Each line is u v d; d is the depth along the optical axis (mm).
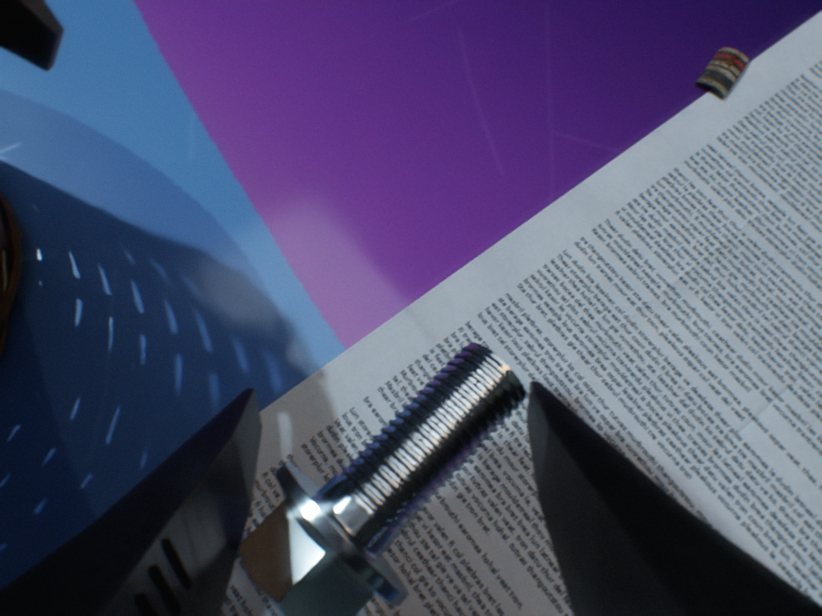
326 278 274
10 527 235
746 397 259
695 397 258
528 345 265
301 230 282
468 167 296
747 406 258
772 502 244
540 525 239
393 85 312
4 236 251
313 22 325
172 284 271
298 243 280
